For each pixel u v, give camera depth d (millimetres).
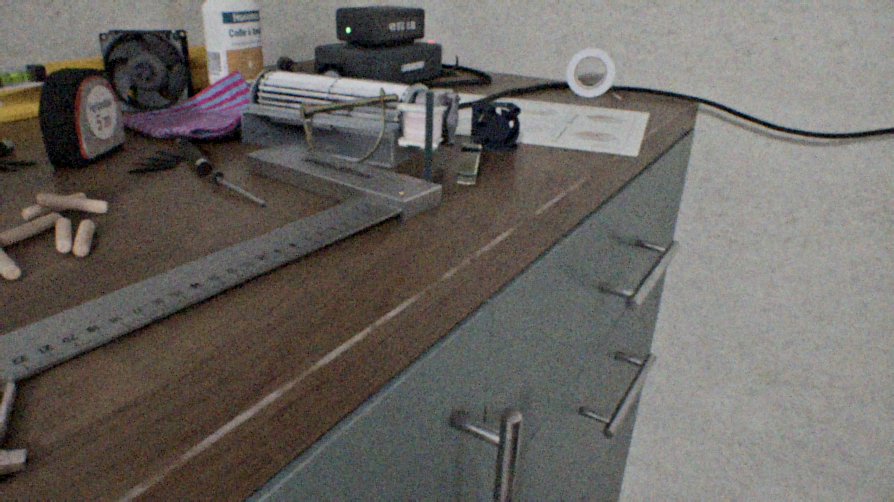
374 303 299
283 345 263
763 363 933
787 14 764
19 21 665
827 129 784
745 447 995
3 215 384
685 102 811
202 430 214
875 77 738
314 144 506
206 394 232
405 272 330
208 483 214
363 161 506
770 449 974
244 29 659
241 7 649
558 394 575
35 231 355
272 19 965
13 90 600
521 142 587
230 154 521
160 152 511
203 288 296
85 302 290
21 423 213
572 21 909
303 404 250
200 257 339
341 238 356
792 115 800
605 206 553
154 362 249
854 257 818
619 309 713
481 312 375
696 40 830
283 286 311
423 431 345
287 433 245
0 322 271
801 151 809
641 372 727
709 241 914
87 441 206
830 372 885
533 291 443
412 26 853
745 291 911
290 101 592
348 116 563
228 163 497
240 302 295
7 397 215
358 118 561
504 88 855
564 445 649
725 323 943
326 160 463
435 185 417
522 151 559
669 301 980
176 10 823
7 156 499
